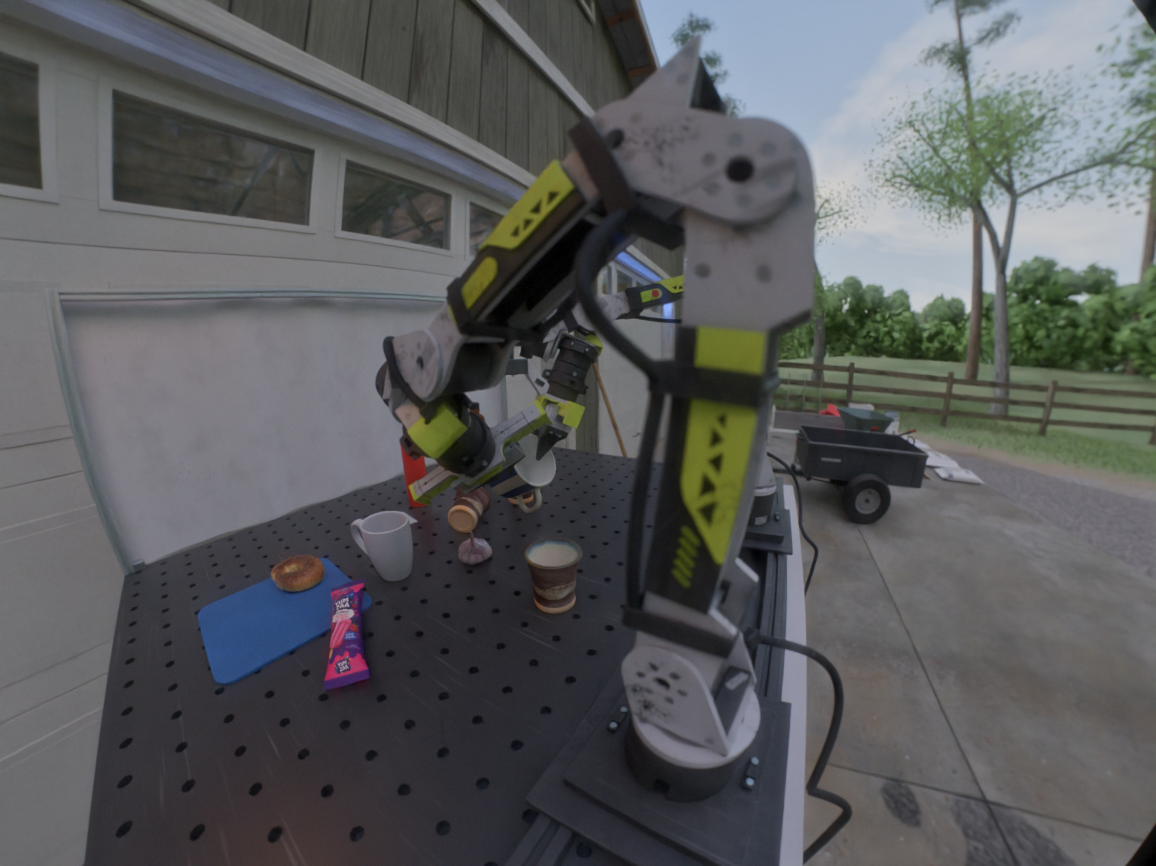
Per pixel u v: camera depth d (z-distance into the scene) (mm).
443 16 933
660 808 167
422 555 612
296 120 718
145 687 228
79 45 289
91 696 411
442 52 987
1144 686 498
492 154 1347
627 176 135
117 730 178
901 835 458
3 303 305
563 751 231
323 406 809
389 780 212
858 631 1203
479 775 229
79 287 409
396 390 314
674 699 170
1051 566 1172
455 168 1314
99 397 375
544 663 375
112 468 398
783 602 436
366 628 410
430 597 494
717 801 165
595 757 214
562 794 192
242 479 638
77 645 406
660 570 165
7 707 287
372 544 493
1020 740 541
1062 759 451
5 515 326
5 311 310
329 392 823
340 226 977
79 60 301
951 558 1505
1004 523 1707
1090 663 644
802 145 91
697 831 148
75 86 311
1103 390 3311
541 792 194
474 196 1505
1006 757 519
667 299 519
